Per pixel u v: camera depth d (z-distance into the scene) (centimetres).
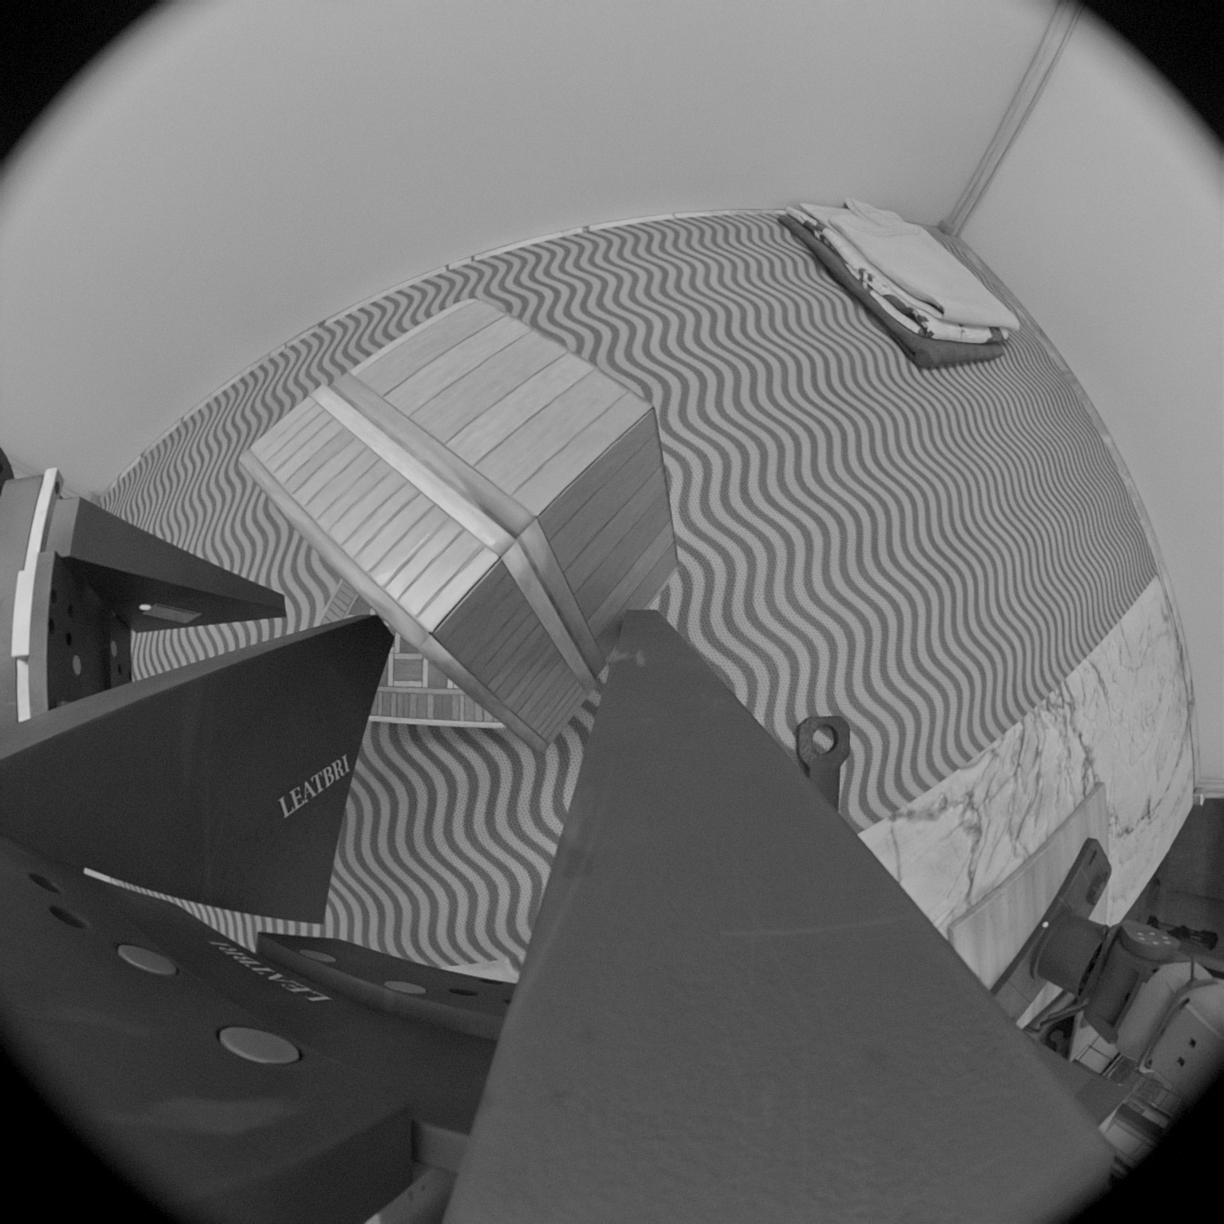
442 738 23.7
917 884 21.1
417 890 21.6
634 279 31.3
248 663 5.6
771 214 34.7
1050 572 25.5
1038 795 21.8
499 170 24.7
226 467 28.4
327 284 28.4
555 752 23.5
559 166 26.1
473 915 21.3
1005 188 24.0
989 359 30.1
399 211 24.9
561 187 28.4
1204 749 19.3
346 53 8.7
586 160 26.1
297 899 5.6
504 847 22.3
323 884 6.4
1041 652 24.1
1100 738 22.3
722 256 32.3
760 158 28.0
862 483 26.9
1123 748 21.8
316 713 7.3
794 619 24.9
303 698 6.9
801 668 24.3
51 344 11.0
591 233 33.2
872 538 26.0
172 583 9.1
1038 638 24.3
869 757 23.1
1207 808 40.0
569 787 23.1
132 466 29.8
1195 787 19.2
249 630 25.1
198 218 14.2
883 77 15.6
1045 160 15.5
